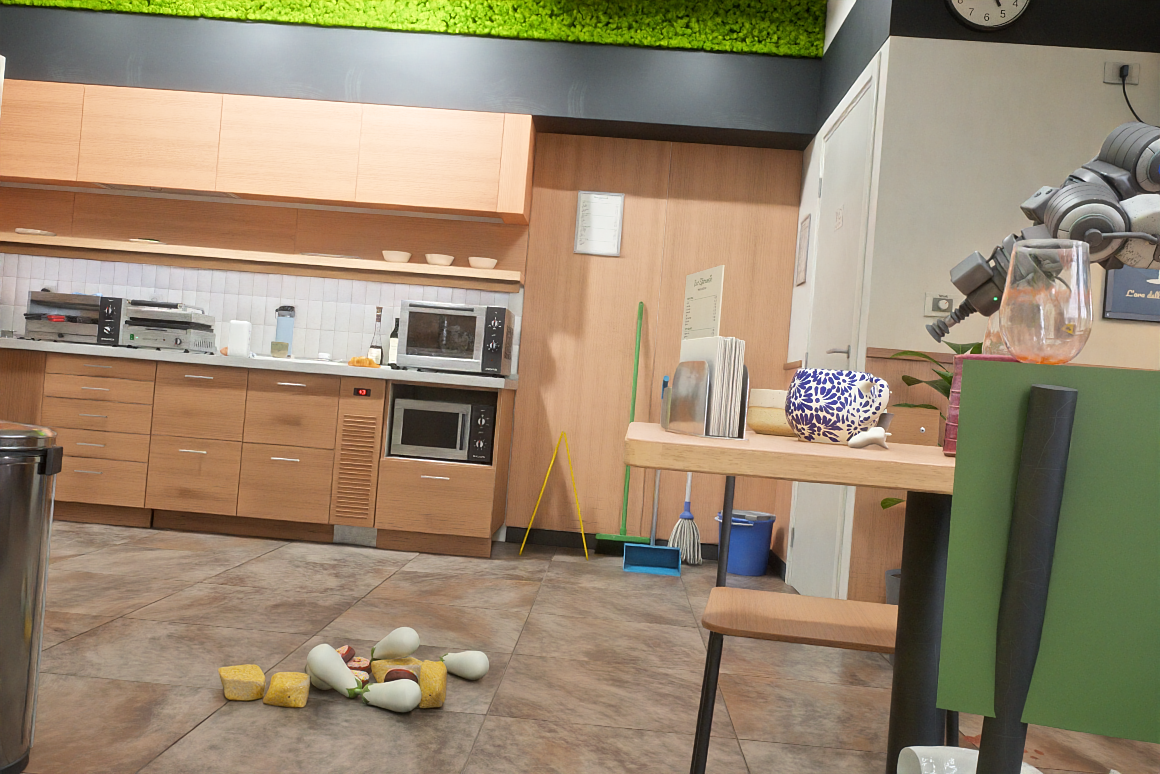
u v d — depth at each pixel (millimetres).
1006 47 3614
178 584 3680
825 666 3246
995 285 1059
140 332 4888
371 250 5410
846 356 3882
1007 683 432
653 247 5339
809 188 5060
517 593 4018
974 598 441
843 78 4400
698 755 1588
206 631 3059
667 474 5319
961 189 3614
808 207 5045
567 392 5348
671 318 5330
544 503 5345
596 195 5350
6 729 1874
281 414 4792
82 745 2084
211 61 5121
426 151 5063
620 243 5347
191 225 5454
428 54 5074
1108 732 422
